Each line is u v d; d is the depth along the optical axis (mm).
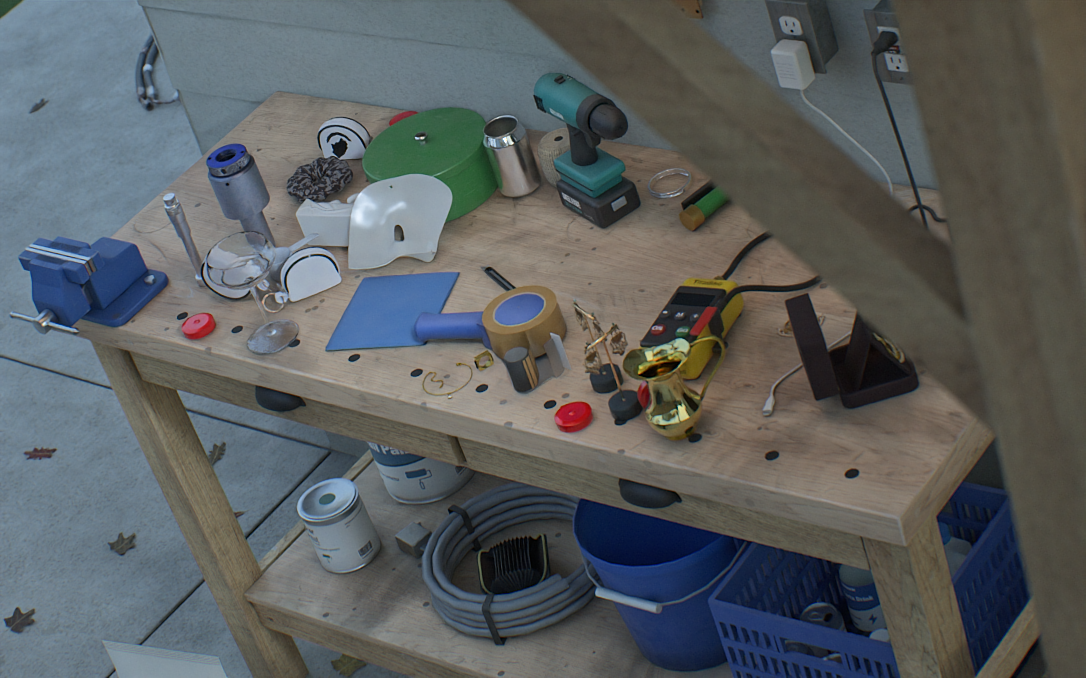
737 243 3633
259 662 4453
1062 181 1377
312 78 4375
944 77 1388
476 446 3625
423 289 3770
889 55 3427
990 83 1369
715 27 3696
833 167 1556
